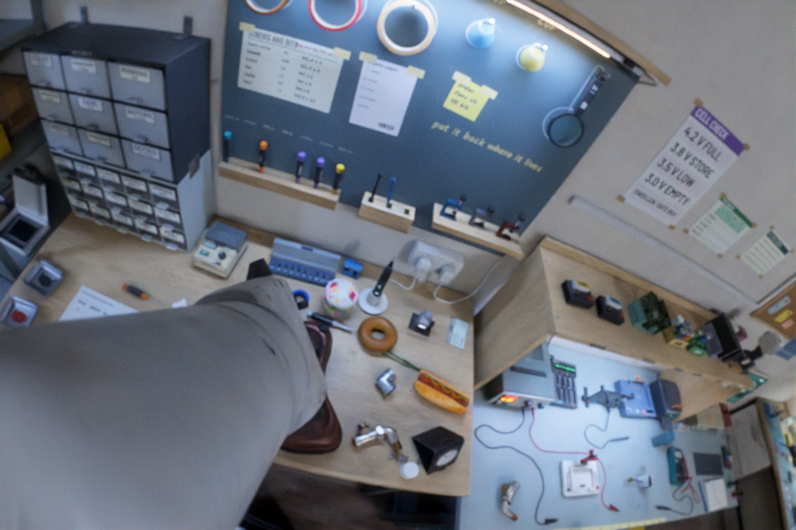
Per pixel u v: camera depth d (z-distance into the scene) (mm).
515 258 962
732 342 816
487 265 998
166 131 578
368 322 889
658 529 1627
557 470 943
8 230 719
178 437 54
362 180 807
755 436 1513
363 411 779
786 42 361
